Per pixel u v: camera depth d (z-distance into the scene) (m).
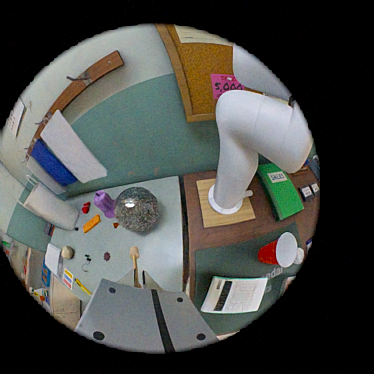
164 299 0.058
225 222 0.270
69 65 0.089
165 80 0.175
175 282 0.223
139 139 0.327
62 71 0.095
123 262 0.300
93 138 0.316
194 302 0.166
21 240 0.464
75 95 0.170
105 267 0.300
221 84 0.146
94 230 0.417
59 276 0.283
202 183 0.378
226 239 0.248
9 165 0.351
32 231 0.664
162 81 0.177
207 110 0.216
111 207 0.404
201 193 0.356
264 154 0.097
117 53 0.098
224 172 0.198
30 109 0.140
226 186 0.216
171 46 0.087
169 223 0.341
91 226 0.419
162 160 0.397
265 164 0.299
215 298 0.143
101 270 0.294
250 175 0.159
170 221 0.344
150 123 0.280
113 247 0.344
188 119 0.243
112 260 0.312
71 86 0.142
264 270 0.136
